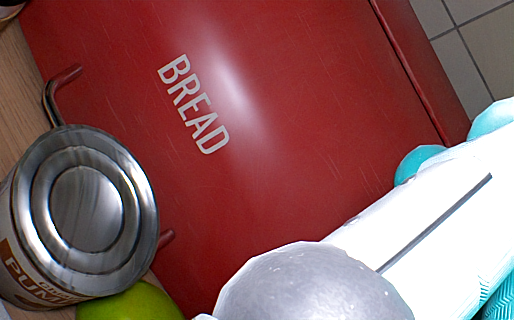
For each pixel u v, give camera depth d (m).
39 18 0.241
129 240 0.189
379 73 0.360
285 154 0.296
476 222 0.056
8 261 0.150
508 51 0.579
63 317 0.215
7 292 0.170
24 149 0.232
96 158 0.188
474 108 0.610
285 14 0.306
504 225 0.058
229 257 0.284
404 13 0.439
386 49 0.381
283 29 0.303
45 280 0.146
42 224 0.151
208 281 0.286
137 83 0.258
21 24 0.243
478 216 0.056
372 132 0.339
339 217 0.313
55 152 0.167
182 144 0.270
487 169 0.062
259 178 0.288
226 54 0.279
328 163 0.312
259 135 0.289
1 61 0.230
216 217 0.280
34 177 0.154
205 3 0.273
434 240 0.051
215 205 0.279
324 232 0.306
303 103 0.306
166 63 0.263
